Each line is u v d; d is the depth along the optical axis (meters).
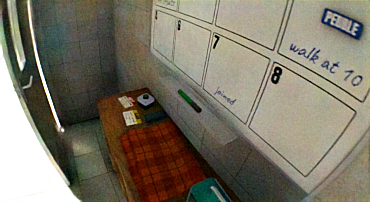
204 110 0.588
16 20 0.764
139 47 1.091
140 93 1.047
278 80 0.363
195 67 0.614
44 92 1.442
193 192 0.443
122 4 1.251
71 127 1.889
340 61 0.243
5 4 0.537
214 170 0.681
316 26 0.264
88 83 1.823
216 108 0.568
